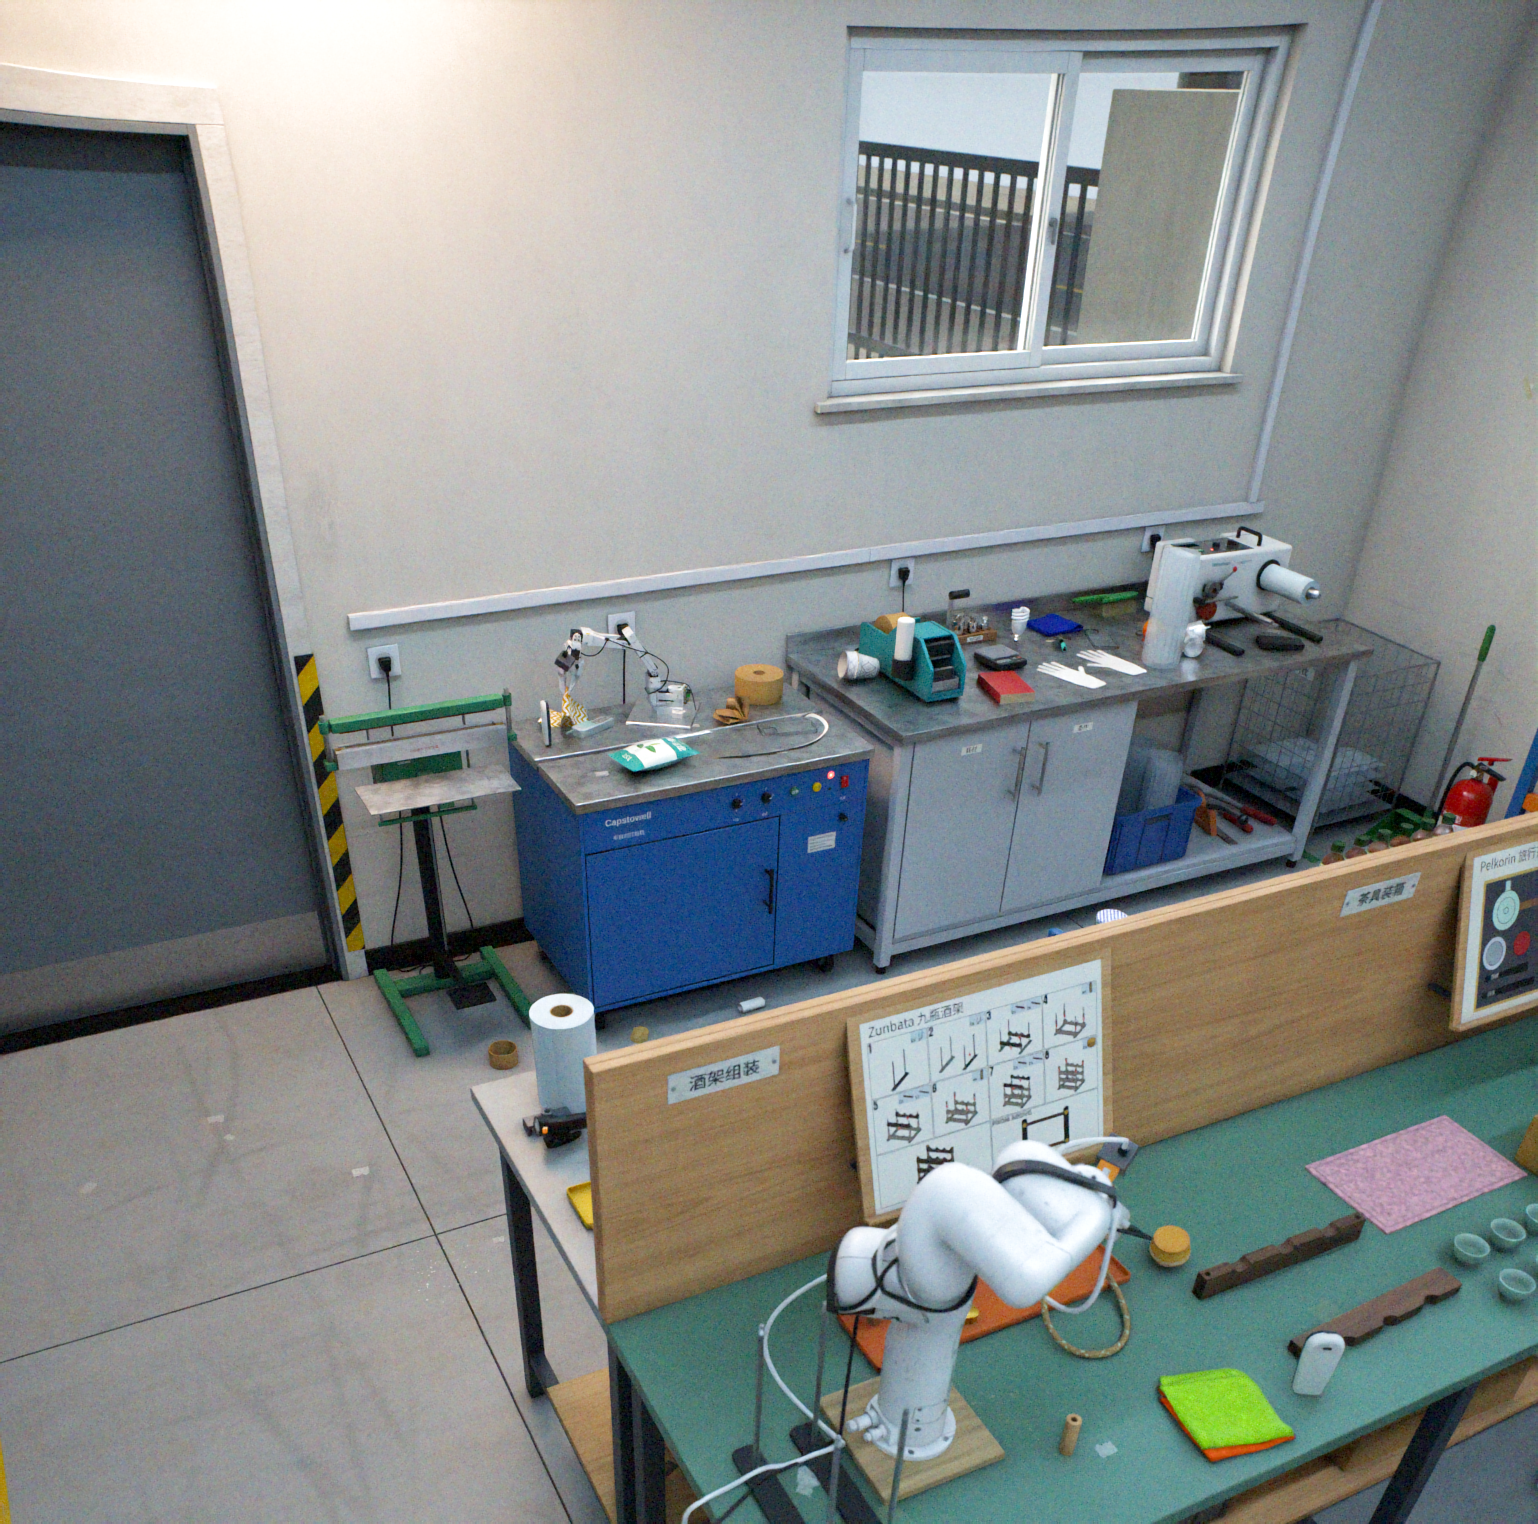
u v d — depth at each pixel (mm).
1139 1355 2041
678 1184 1959
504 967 4294
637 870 3755
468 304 3365
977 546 4381
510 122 3180
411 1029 4017
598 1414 2752
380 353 3342
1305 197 4200
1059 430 4294
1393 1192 2337
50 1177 3527
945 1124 2049
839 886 4106
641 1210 1956
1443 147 4323
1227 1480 1867
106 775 3714
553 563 3832
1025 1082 2090
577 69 3179
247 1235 3373
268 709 3806
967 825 4168
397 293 3282
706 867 3851
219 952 4148
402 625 3746
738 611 4164
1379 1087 2578
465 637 3842
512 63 3118
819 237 3638
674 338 3628
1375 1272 2190
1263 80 4015
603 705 4143
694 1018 4158
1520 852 2410
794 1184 2072
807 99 3429
